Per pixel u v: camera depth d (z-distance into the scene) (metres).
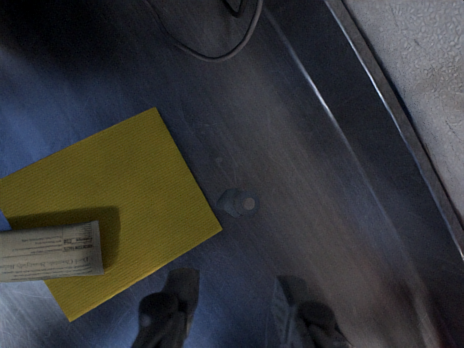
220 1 0.339
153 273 0.294
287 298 0.090
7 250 0.236
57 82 0.276
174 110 0.313
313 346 0.068
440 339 0.419
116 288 0.279
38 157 0.267
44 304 0.259
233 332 0.317
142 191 0.294
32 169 0.262
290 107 0.359
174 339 0.065
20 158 0.261
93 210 0.278
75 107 0.281
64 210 0.269
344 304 0.366
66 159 0.273
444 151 0.289
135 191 0.292
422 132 0.301
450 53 0.228
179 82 0.317
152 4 0.312
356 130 0.349
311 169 0.363
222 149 0.327
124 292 0.284
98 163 0.282
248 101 0.342
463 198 0.301
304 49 0.343
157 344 0.064
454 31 0.215
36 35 0.272
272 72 0.355
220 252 0.319
